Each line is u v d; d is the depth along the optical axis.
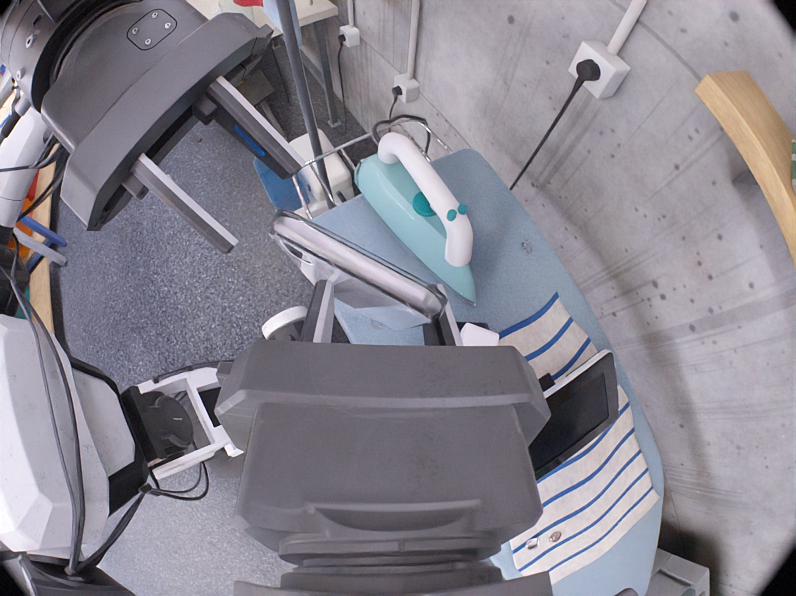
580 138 0.537
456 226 0.408
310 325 0.135
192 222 0.122
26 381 0.169
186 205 0.119
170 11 0.083
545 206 0.757
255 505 0.066
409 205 0.479
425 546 0.057
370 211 0.558
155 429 0.417
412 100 0.997
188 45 0.092
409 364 0.107
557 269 0.539
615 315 0.691
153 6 0.077
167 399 0.503
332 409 0.093
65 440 0.192
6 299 0.204
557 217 0.736
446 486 0.076
